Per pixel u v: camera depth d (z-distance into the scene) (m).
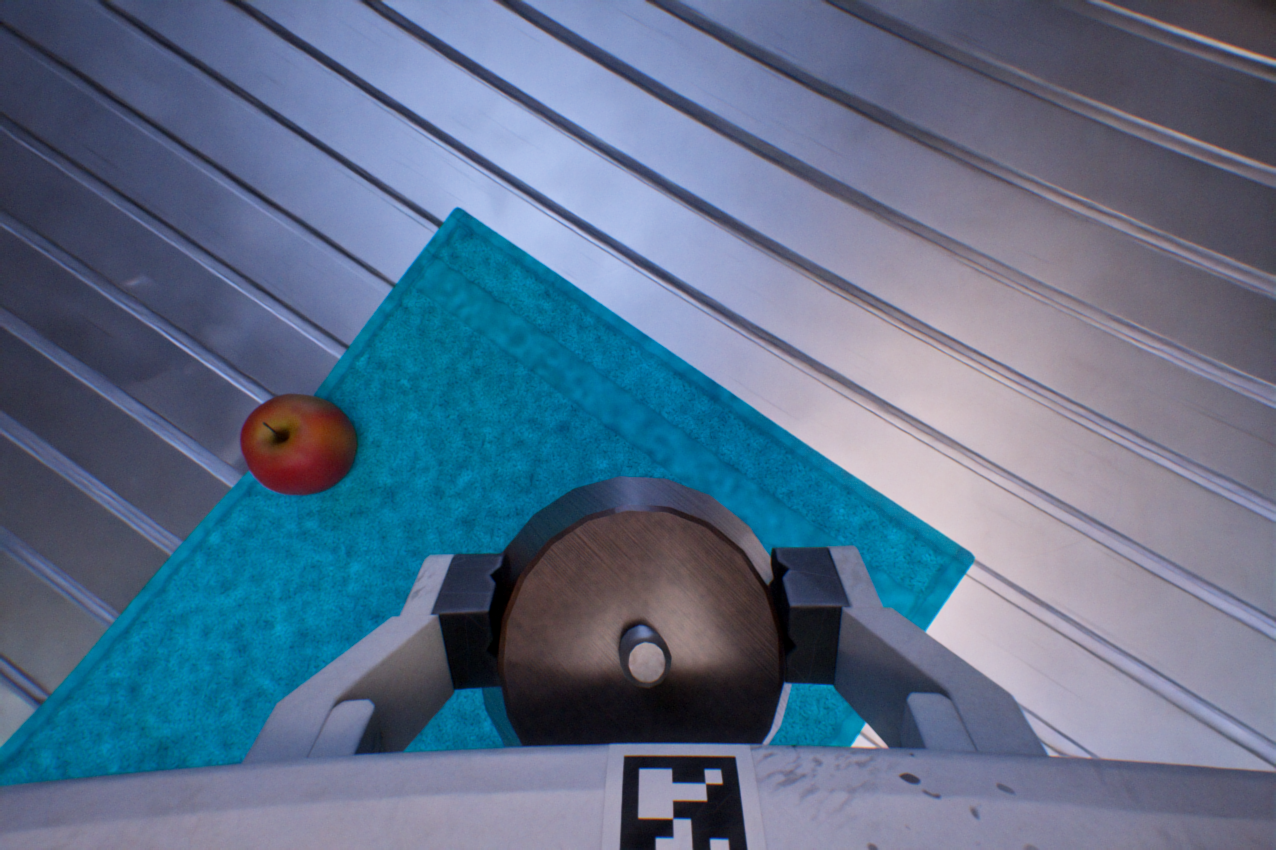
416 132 0.515
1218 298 0.427
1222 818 0.077
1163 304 0.430
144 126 0.555
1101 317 0.437
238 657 0.457
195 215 0.524
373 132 0.519
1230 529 0.405
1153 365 0.424
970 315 0.442
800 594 0.117
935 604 0.411
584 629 0.119
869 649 0.111
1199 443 0.414
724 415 0.445
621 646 0.112
